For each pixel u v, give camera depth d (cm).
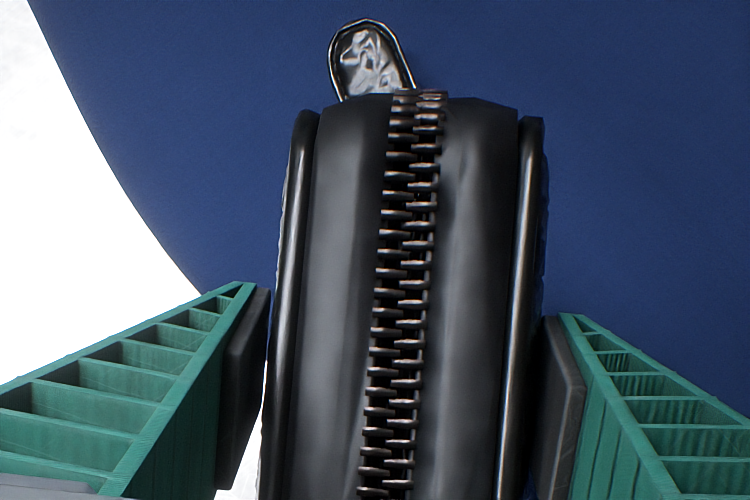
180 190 23.5
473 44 23.5
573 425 13.8
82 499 6.1
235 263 23.2
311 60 23.7
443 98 15.4
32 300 23.6
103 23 24.0
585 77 23.2
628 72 23.1
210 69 23.8
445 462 14.6
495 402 14.7
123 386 12.3
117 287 23.5
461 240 14.8
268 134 23.5
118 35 24.0
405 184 17.0
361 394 14.8
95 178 23.8
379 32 22.7
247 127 23.6
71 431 10.4
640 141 23.0
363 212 15.0
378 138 15.1
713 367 22.3
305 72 23.6
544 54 23.3
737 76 23.0
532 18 23.4
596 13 23.3
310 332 15.0
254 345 15.5
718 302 22.5
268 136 23.5
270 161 23.4
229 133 23.6
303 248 15.3
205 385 12.9
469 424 14.6
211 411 13.6
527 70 23.3
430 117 15.1
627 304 22.6
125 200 23.7
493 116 15.2
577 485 13.6
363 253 15.0
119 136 23.7
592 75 23.2
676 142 22.9
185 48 23.9
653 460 10.7
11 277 23.7
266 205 23.3
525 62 23.3
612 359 14.5
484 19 23.5
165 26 23.9
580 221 22.9
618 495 11.5
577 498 13.6
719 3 23.2
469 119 15.1
